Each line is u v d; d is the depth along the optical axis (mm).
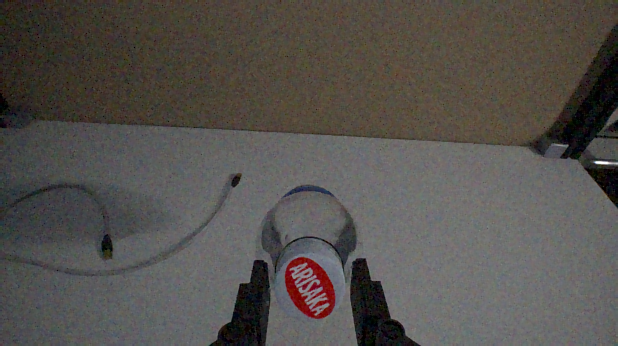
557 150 682
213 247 500
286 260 140
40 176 597
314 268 139
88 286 444
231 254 492
